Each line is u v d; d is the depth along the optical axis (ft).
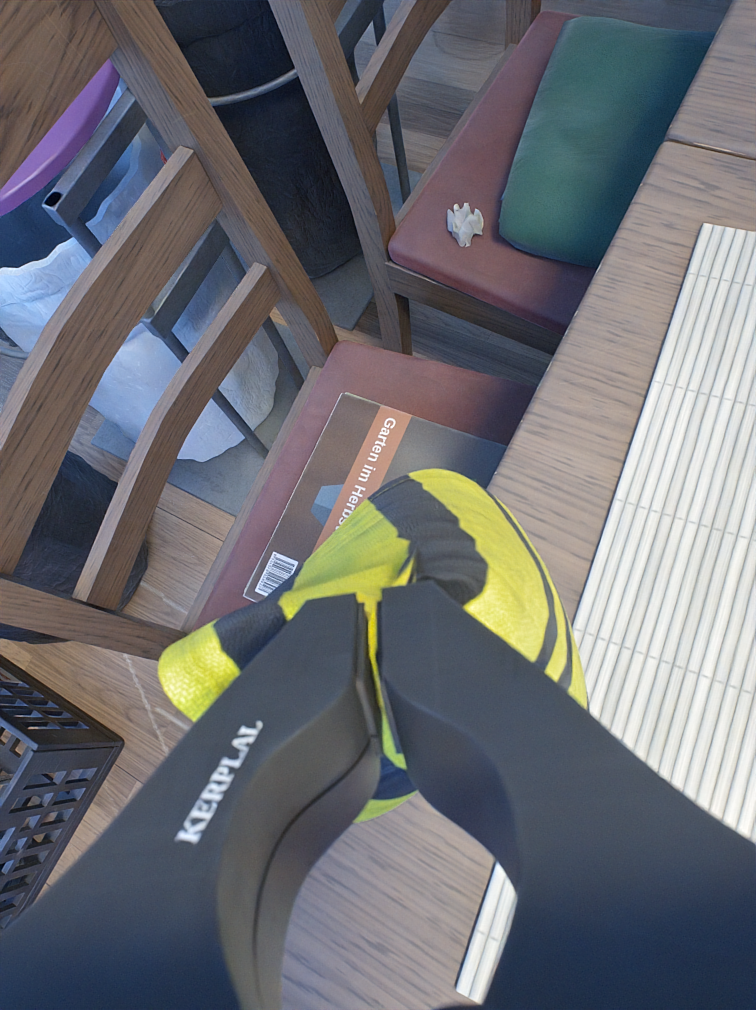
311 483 1.969
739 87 1.286
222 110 3.088
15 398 1.447
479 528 0.481
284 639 0.322
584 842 0.200
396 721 0.296
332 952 0.955
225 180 1.667
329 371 2.346
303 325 2.223
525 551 0.515
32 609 1.543
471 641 0.293
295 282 2.051
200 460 3.885
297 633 0.324
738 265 1.154
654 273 1.195
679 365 1.118
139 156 2.381
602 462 1.104
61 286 2.429
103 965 0.196
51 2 1.216
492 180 2.470
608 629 1.007
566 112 2.225
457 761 0.265
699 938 0.171
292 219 3.695
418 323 4.107
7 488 1.450
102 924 0.208
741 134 1.252
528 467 1.127
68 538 3.124
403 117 4.659
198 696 0.385
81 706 3.743
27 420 1.461
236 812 0.238
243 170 1.712
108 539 1.763
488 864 0.952
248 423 3.789
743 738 0.928
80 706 3.744
